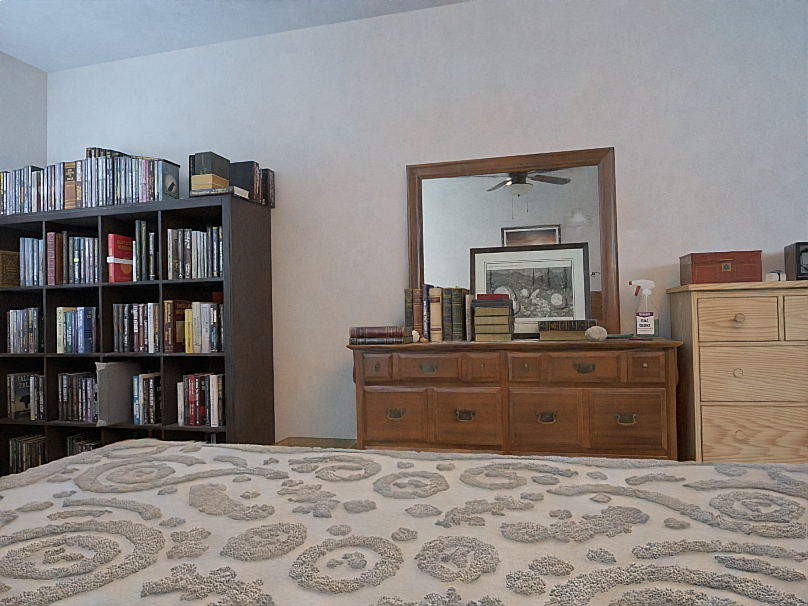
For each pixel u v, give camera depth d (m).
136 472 1.071
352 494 0.926
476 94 2.758
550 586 0.596
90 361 3.176
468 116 2.767
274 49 3.036
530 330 2.576
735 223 2.463
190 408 2.712
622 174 2.584
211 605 0.560
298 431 2.971
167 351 2.711
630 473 0.990
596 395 2.150
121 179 2.808
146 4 2.717
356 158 2.910
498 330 2.345
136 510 0.854
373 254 2.880
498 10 2.736
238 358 2.654
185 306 2.811
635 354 2.121
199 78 3.151
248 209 2.780
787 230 2.411
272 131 3.032
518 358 2.226
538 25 2.687
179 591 0.603
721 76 2.484
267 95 3.043
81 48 3.133
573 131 2.641
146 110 3.237
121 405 2.840
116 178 2.818
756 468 0.975
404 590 0.596
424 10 2.830
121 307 2.823
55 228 2.970
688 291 2.159
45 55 3.200
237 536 0.737
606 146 2.603
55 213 2.885
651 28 2.560
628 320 2.570
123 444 1.264
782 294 2.042
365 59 2.905
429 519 0.804
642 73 2.567
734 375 2.056
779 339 2.043
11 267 3.069
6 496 0.938
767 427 2.047
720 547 0.668
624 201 2.580
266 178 2.931
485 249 2.685
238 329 2.662
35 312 2.966
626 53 2.586
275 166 3.025
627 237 2.575
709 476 0.958
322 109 2.961
